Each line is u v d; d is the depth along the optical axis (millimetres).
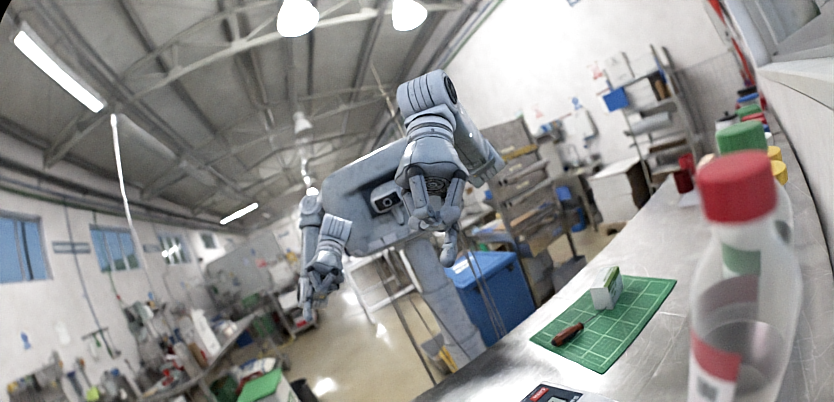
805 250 110
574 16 2775
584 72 3108
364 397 2027
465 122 420
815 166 112
